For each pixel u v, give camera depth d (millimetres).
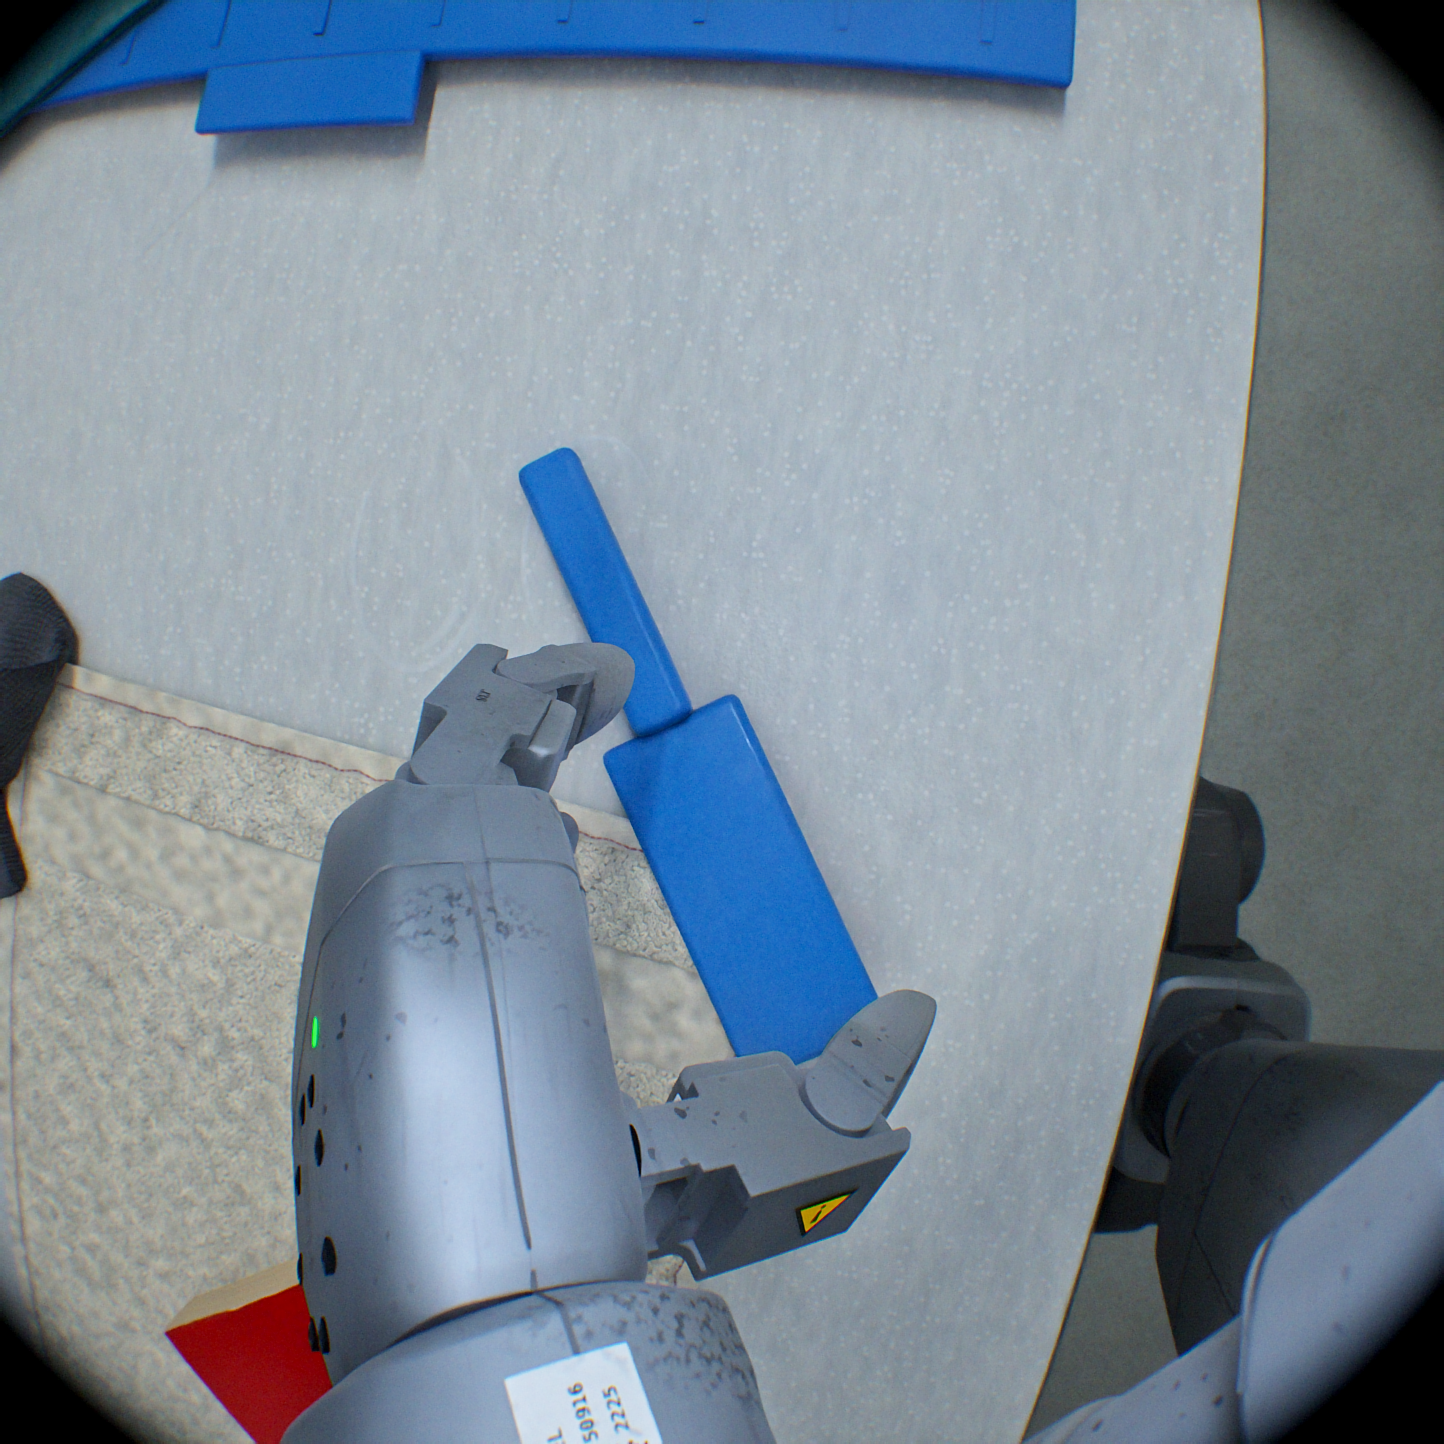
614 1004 313
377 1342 81
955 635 292
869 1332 316
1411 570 1077
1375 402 1065
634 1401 72
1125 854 290
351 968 104
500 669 177
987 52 261
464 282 303
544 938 112
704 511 299
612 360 299
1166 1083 404
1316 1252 51
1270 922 1139
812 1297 318
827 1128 133
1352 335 1062
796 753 302
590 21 276
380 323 308
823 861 304
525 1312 77
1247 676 1118
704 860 290
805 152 285
